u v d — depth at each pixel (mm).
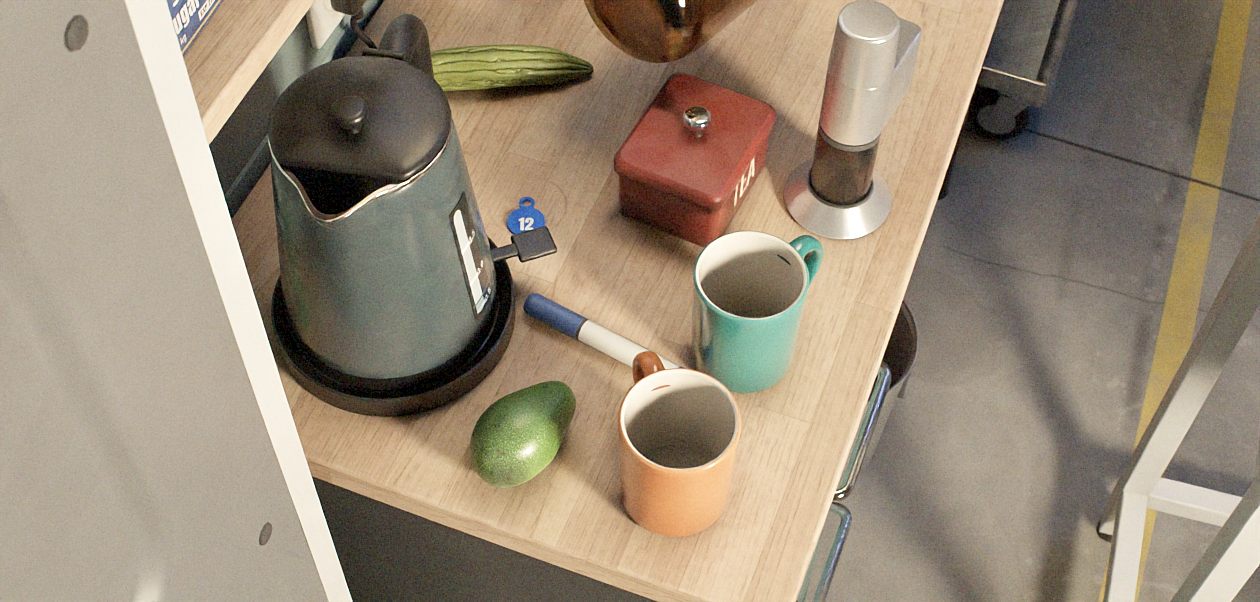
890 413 2150
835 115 1126
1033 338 2228
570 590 1119
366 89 990
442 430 1101
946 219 2357
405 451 1090
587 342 1135
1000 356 2208
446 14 1351
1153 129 2476
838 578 2000
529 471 1045
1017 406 2158
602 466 1085
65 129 543
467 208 1033
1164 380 2186
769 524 1060
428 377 1097
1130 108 2503
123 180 593
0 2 484
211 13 867
